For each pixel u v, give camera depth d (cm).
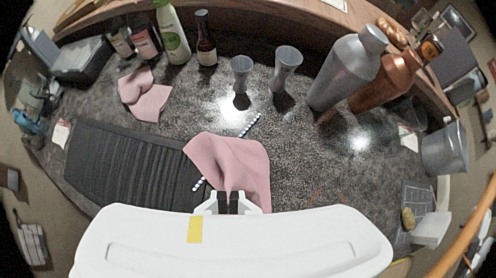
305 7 23.9
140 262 5.1
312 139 33.1
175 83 33.3
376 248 5.8
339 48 19.6
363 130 35.6
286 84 36.2
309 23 26.9
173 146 28.7
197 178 27.7
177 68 34.4
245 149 28.9
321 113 35.2
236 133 31.7
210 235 8.0
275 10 25.7
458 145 19.9
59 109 26.6
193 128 31.0
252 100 34.0
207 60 32.3
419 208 31.2
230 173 16.6
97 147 26.3
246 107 33.4
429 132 41.3
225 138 29.9
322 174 31.3
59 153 23.4
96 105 29.3
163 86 32.1
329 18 24.3
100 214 6.8
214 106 32.7
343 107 36.6
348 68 19.6
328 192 30.4
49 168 20.9
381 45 14.7
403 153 35.8
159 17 21.2
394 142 36.3
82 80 29.2
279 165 30.9
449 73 22.8
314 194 30.0
